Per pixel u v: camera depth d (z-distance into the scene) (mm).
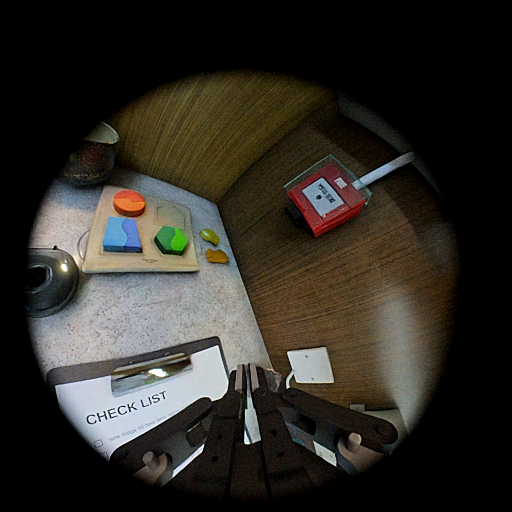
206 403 53
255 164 249
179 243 175
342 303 170
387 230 112
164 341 133
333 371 176
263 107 115
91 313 78
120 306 106
